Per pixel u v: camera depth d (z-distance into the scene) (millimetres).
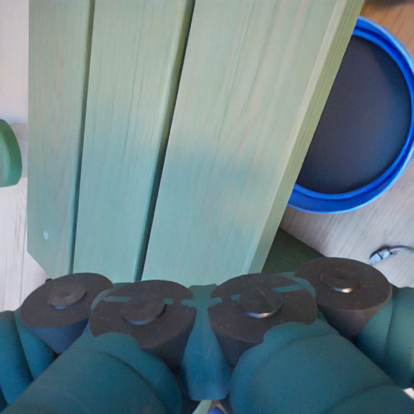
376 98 344
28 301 68
